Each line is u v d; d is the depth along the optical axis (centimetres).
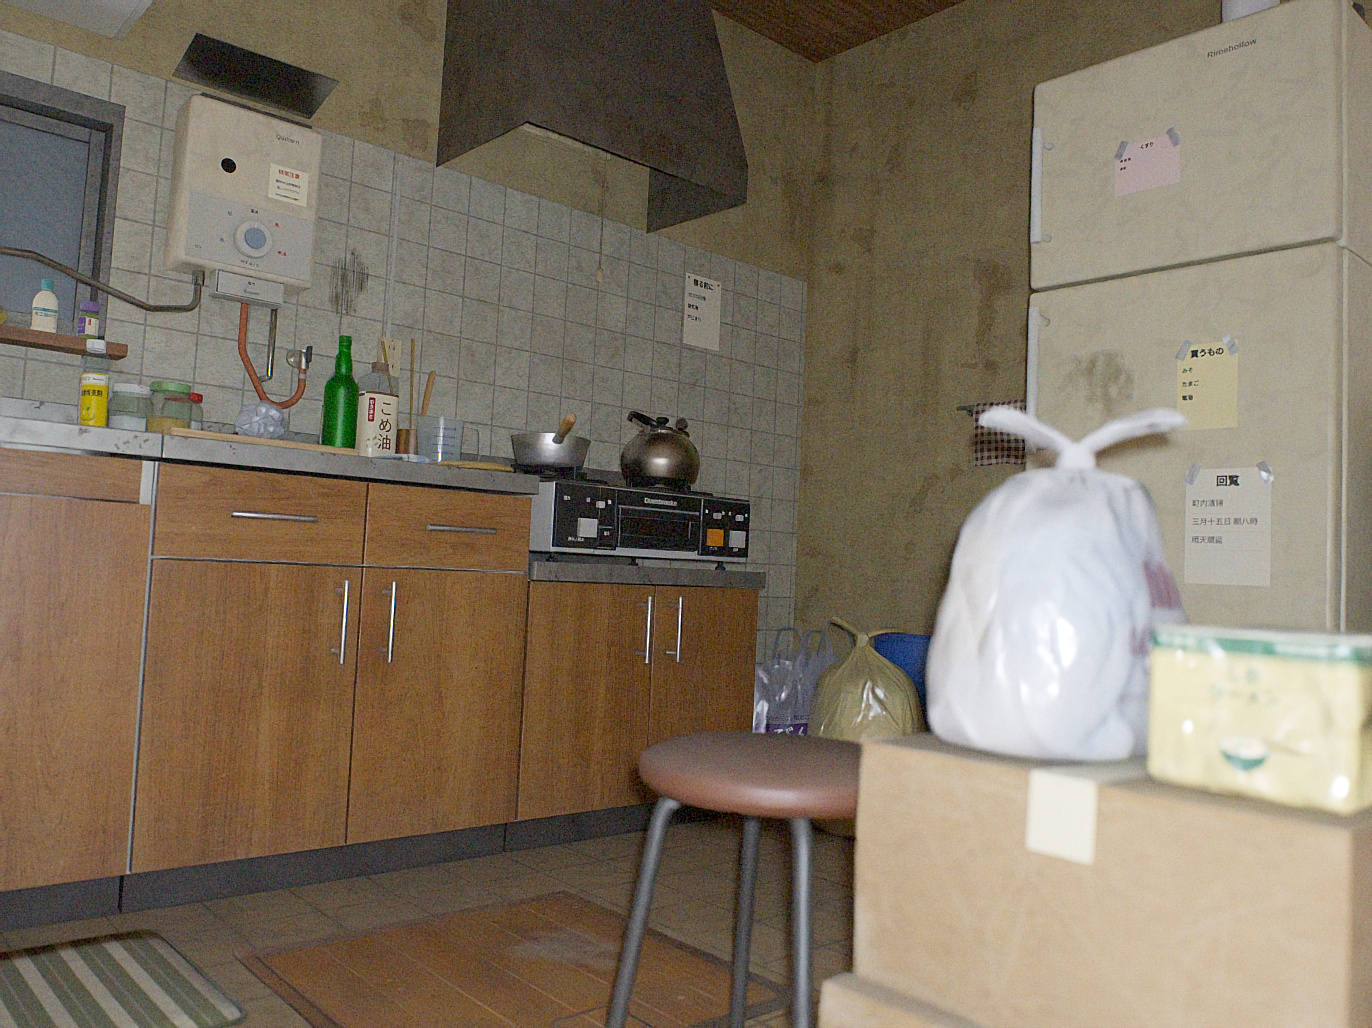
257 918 176.1
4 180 212.3
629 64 266.5
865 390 342.2
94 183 222.5
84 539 168.2
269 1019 138.1
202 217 219.2
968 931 81.2
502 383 283.0
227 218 222.6
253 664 185.9
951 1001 82.1
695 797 101.5
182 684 177.9
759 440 348.1
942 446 318.6
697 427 329.8
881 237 342.0
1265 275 188.8
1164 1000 69.6
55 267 197.2
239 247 223.1
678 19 288.9
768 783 99.4
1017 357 301.8
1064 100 221.2
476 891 197.1
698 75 285.6
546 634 227.2
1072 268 217.2
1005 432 294.5
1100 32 289.6
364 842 203.3
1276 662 70.8
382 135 260.8
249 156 226.1
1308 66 185.6
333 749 195.3
